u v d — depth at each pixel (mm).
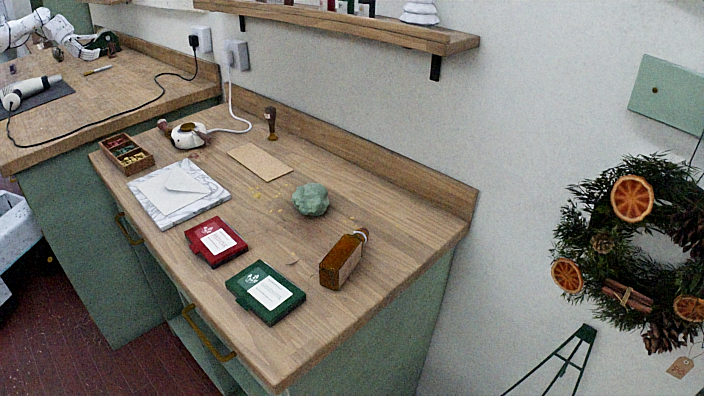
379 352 751
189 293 616
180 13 1312
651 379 586
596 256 563
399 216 774
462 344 951
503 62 590
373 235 728
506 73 595
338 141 942
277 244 707
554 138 581
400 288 640
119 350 1410
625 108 479
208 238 692
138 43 1706
